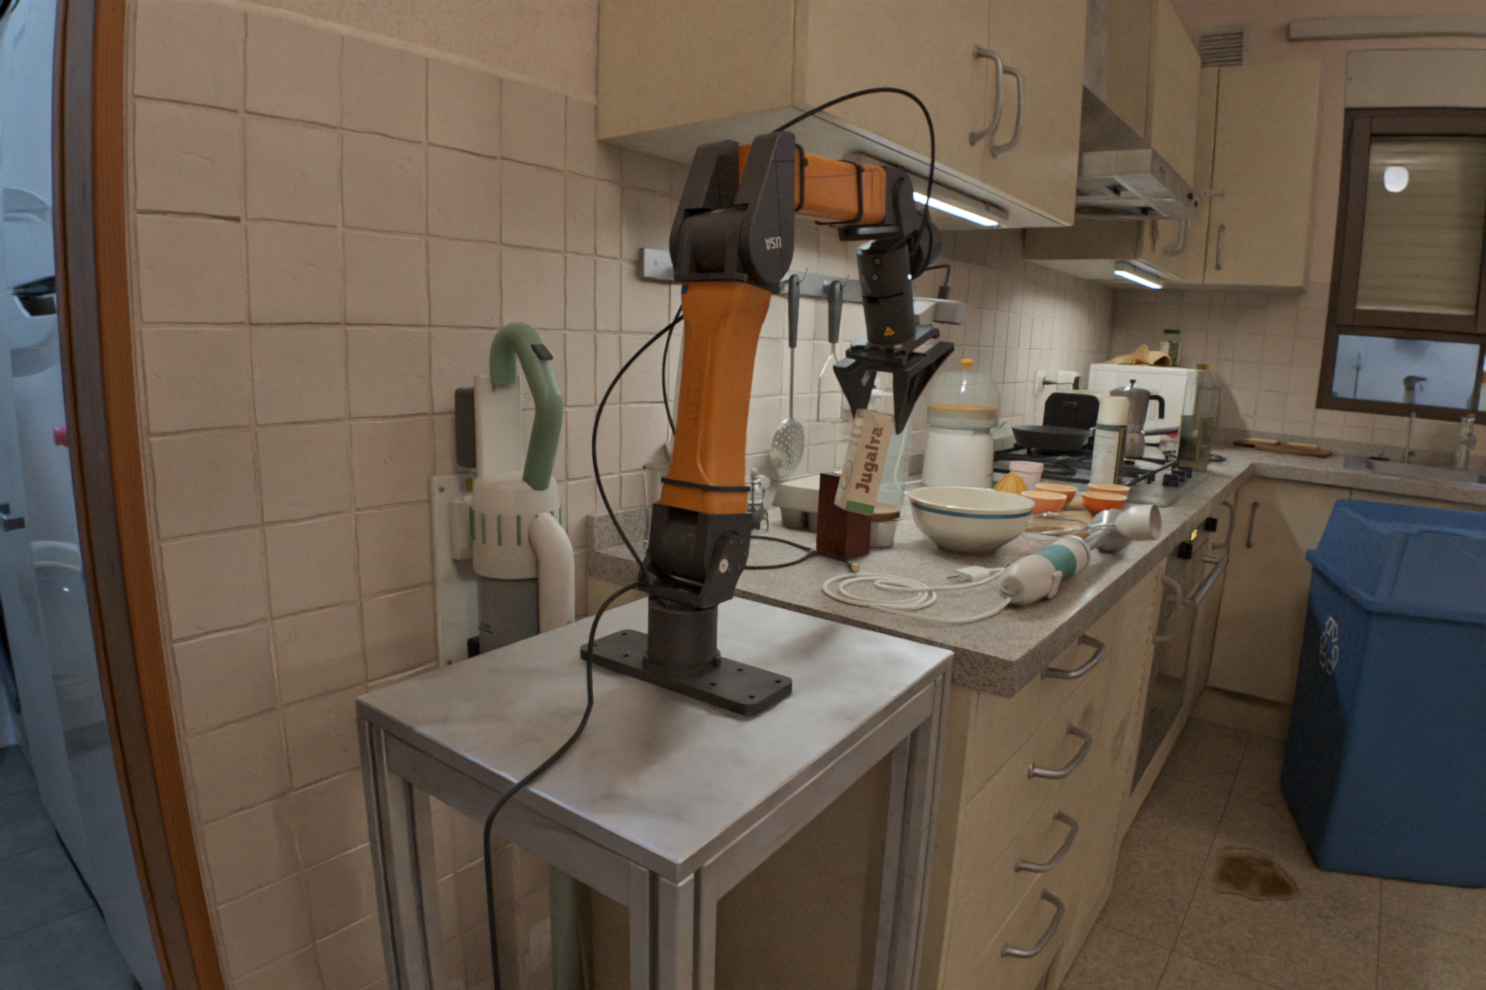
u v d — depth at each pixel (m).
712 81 0.944
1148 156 1.548
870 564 1.132
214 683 0.792
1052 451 2.200
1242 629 2.545
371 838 0.691
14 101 1.014
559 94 1.015
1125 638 1.429
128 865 1.094
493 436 0.943
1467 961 1.503
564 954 1.009
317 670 0.880
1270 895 1.786
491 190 0.962
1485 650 1.646
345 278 0.842
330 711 0.899
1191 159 2.509
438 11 0.873
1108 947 1.638
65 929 1.498
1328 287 2.721
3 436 1.361
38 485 1.106
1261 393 2.908
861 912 0.957
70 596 1.051
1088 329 2.943
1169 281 2.758
